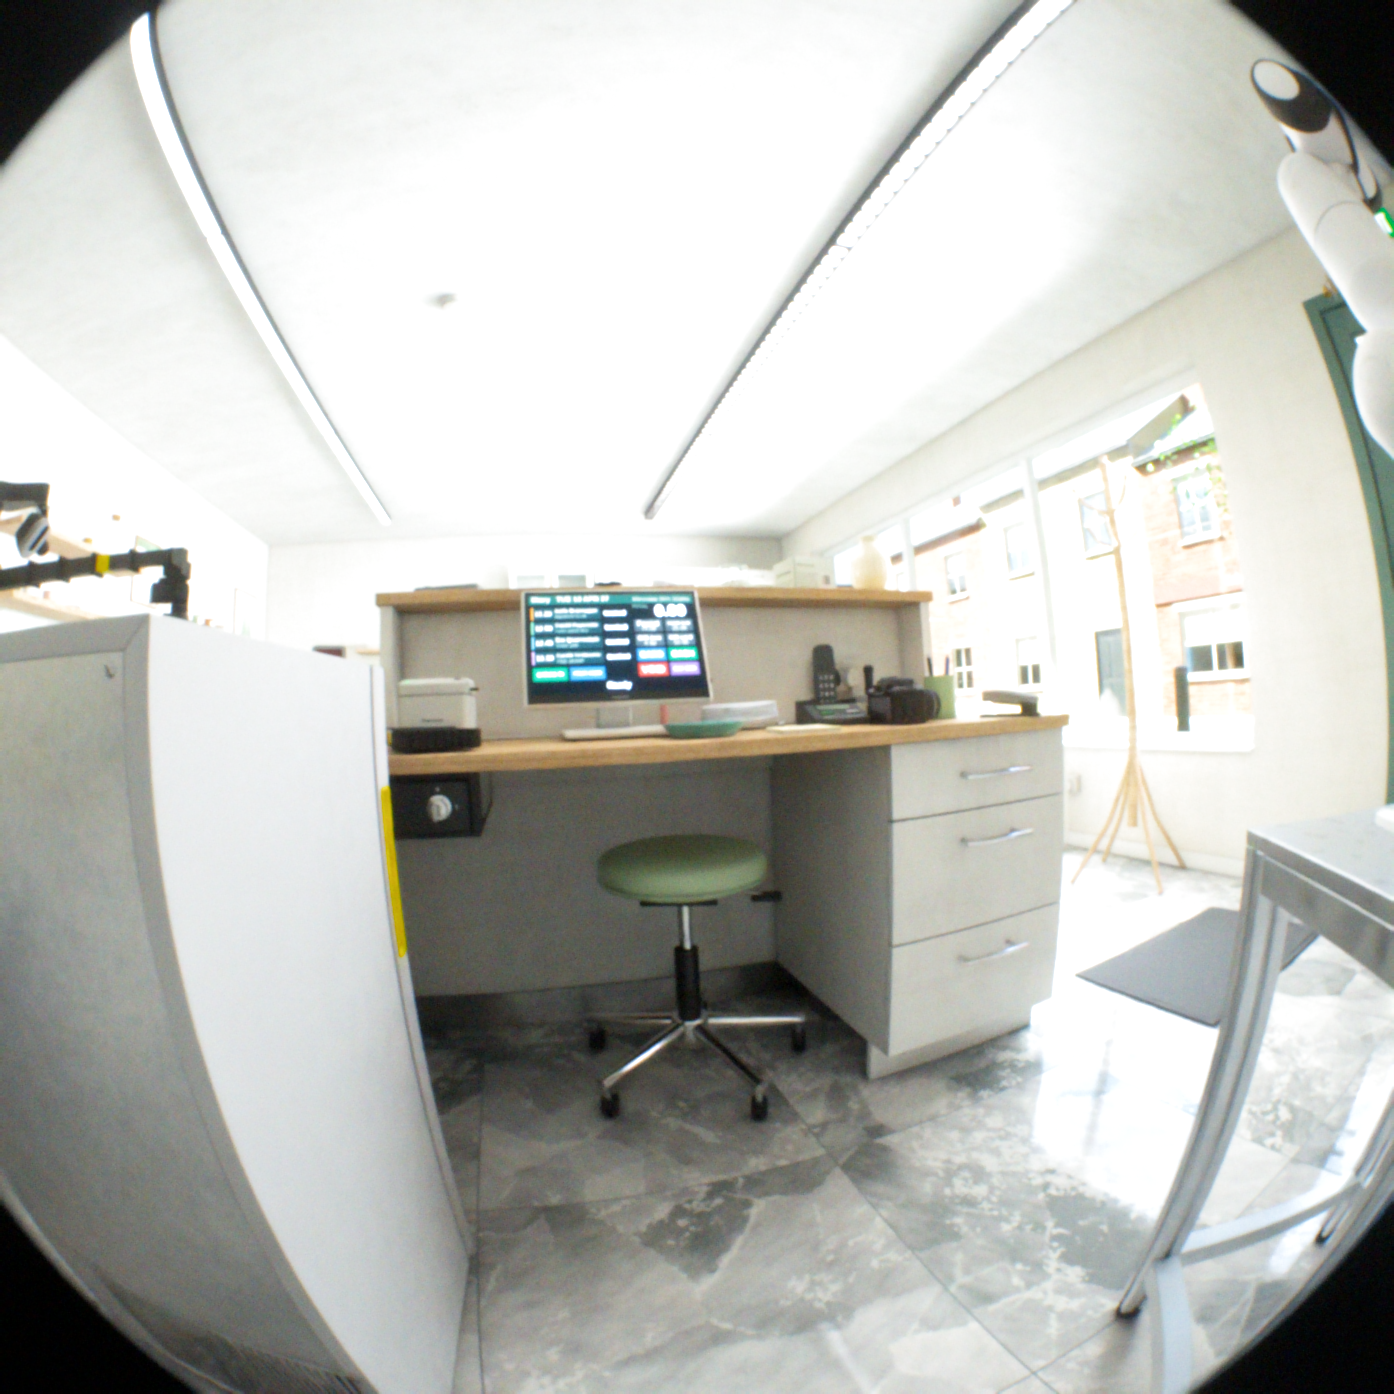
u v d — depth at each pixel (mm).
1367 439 1234
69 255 1112
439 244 1838
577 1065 1285
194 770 310
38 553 1025
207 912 302
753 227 1915
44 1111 220
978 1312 494
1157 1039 1049
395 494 4360
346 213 1557
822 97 1286
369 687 658
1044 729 1222
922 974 1123
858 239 1903
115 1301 180
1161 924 1671
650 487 4746
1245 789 1910
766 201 1773
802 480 4709
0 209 575
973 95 1165
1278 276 1394
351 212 1559
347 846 557
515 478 4333
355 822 586
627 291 2289
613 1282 633
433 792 918
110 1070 242
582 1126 1044
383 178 1443
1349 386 1254
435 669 1491
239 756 368
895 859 1115
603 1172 902
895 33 1007
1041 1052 1137
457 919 1472
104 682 261
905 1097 1073
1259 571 1818
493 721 1522
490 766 927
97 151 745
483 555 5673
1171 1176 626
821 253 2037
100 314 1528
